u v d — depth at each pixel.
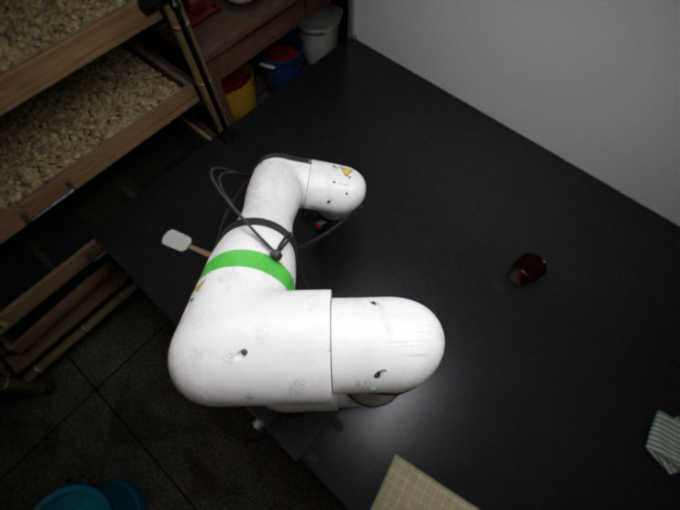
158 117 1.311
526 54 1.133
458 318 1.051
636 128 1.067
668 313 1.059
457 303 1.070
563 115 1.187
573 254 1.139
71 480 1.537
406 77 1.474
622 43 0.949
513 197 1.229
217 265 0.434
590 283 1.098
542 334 1.032
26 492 1.519
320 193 0.717
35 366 1.552
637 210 1.207
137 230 1.172
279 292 0.400
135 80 1.395
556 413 0.945
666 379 0.981
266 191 0.612
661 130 1.027
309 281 1.099
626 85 1.008
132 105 1.347
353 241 1.157
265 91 2.179
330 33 2.067
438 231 1.173
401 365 0.358
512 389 0.969
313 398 0.363
